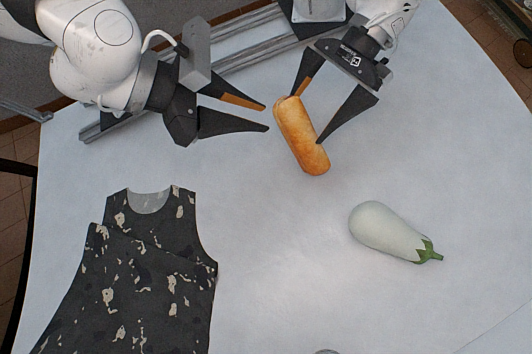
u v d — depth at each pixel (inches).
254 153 23.84
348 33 18.52
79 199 22.20
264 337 17.96
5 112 57.66
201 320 18.28
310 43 28.42
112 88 10.26
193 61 10.96
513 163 22.82
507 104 25.18
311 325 18.36
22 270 39.75
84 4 8.03
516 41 62.77
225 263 20.23
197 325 18.11
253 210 21.92
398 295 19.09
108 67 8.92
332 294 19.28
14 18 7.51
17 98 56.22
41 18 7.41
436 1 30.81
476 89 25.88
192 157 23.80
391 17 17.41
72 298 18.66
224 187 22.70
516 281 18.84
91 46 8.23
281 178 22.93
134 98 11.21
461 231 20.78
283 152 23.82
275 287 19.53
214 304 18.91
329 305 18.95
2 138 60.64
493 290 18.73
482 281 19.09
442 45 28.07
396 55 27.58
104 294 18.79
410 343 17.55
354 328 18.20
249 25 29.22
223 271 19.98
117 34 8.81
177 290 19.17
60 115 26.18
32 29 7.68
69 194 22.41
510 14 72.61
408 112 25.03
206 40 12.25
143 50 10.11
